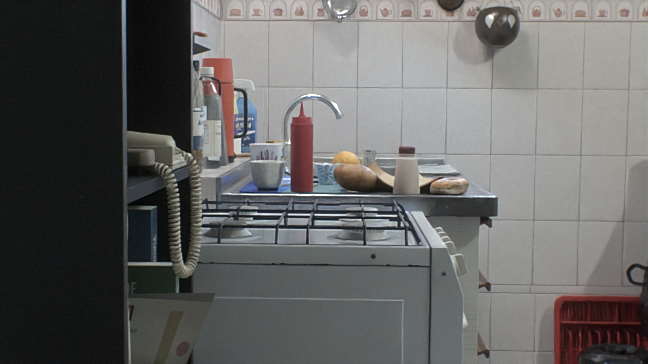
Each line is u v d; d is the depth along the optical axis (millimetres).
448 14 3237
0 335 1001
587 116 3248
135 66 1399
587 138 3253
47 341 1000
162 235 1417
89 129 981
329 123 3278
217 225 1559
